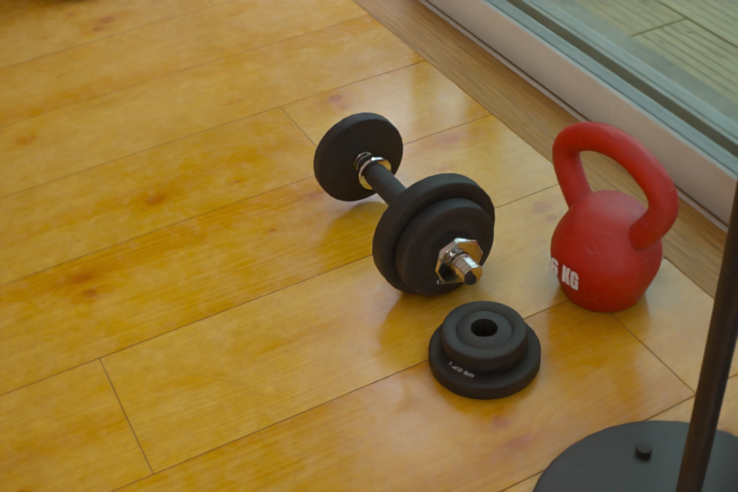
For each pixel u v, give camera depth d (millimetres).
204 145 1506
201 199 1404
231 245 1324
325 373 1141
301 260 1292
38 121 1590
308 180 1422
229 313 1225
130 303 1250
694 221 1295
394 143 1337
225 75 1659
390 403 1102
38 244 1351
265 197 1398
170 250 1323
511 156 1436
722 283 742
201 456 1061
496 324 1115
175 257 1312
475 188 1173
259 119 1550
